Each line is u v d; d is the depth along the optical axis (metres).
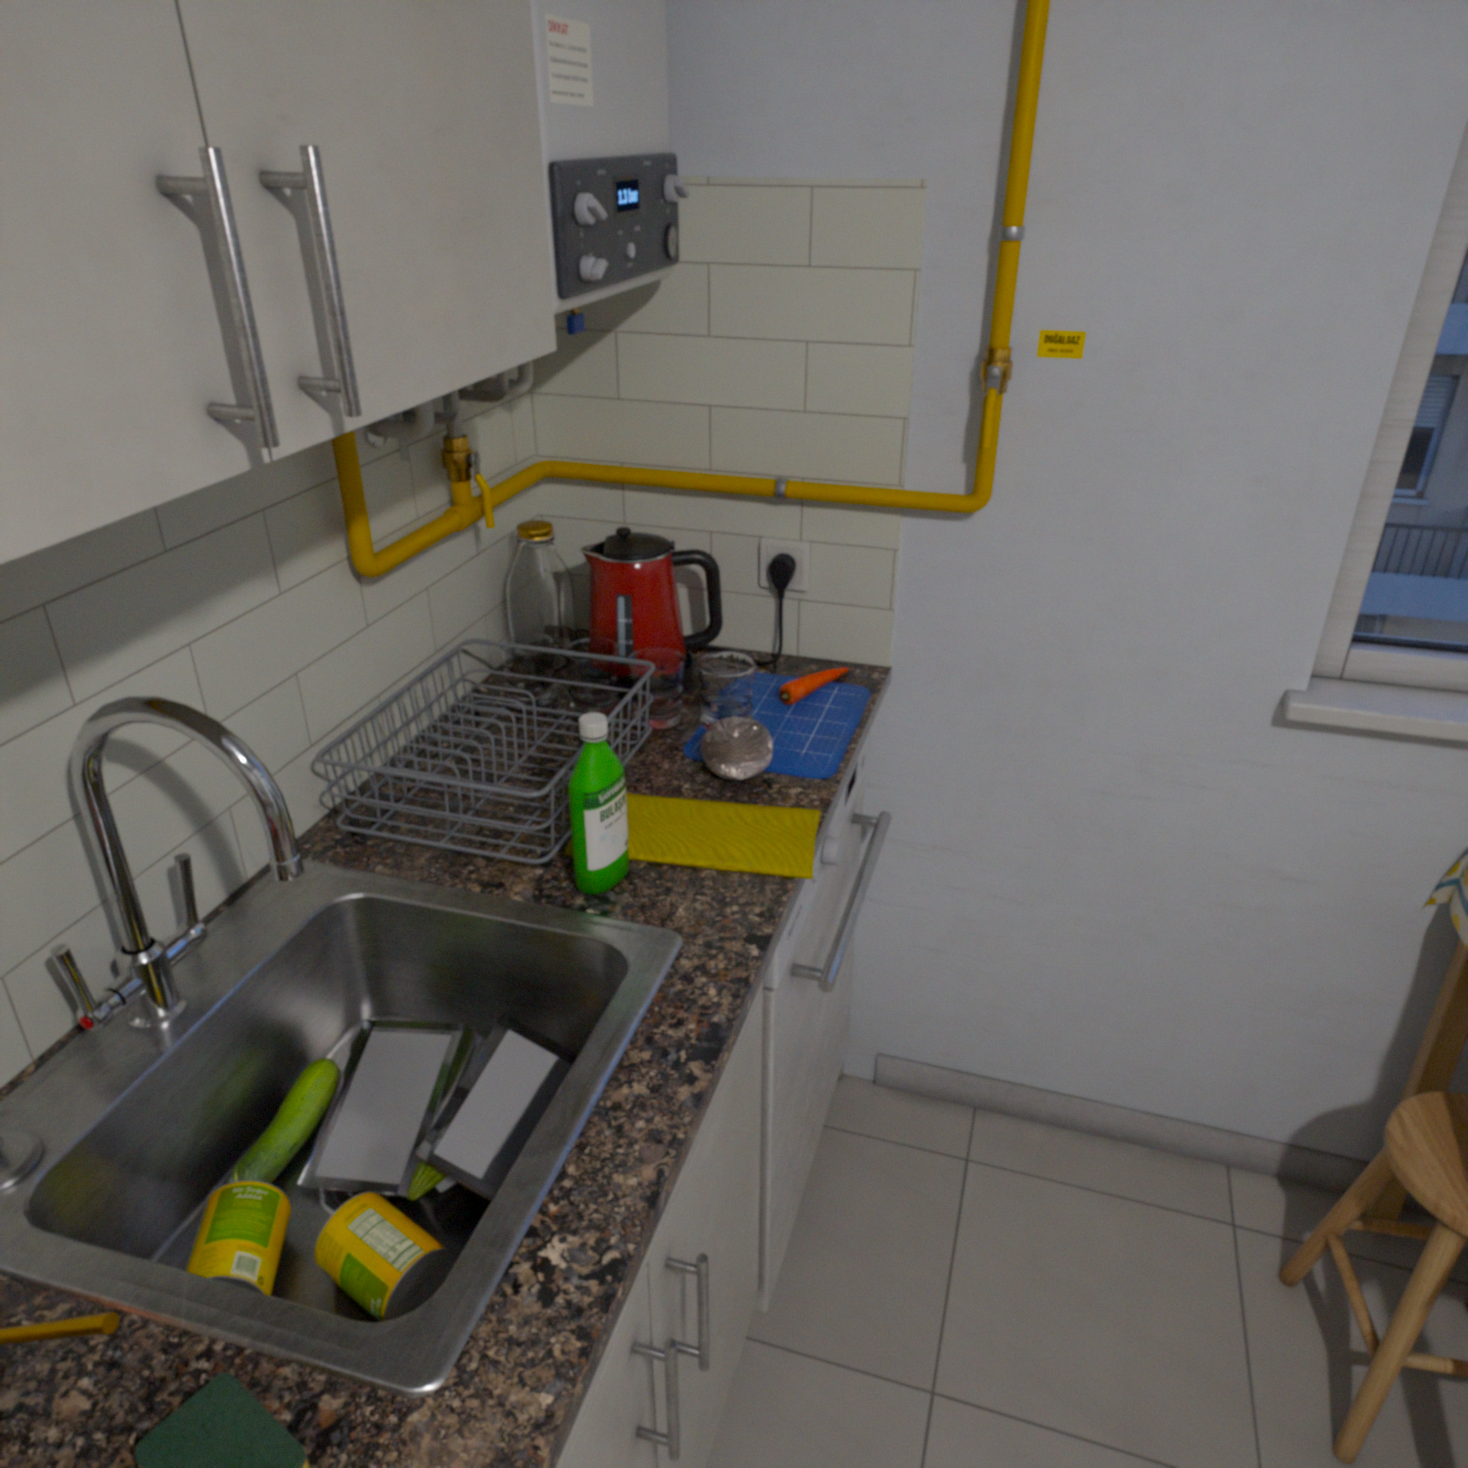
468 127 0.984
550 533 1.758
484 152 1.013
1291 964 1.909
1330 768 1.741
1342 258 1.447
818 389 1.699
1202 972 1.965
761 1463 1.656
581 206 1.240
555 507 1.917
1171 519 1.644
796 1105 1.735
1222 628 1.693
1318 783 1.757
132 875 1.172
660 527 1.876
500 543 1.818
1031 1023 2.120
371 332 0.891
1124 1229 1.998
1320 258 1.454
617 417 1.812
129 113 0.656
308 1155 1.204
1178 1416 1.719
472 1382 0.813
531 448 1.876
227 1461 0.738
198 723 0.939
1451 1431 1.711
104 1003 1.065
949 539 1.751
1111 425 1.611
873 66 1.501
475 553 1.746
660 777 1.554
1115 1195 2.061
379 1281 1.001
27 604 1.013
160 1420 0.794
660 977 1.185
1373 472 1.593
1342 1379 1.774
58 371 0.632
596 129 1.297
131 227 0.666
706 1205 1.300
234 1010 1.175
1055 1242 1.974
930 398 1.666
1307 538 1.604
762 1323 1.841
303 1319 0.854
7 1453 0.778
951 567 1.770
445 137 0.953
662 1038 1.111
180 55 0.685
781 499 1.751
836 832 1.718
